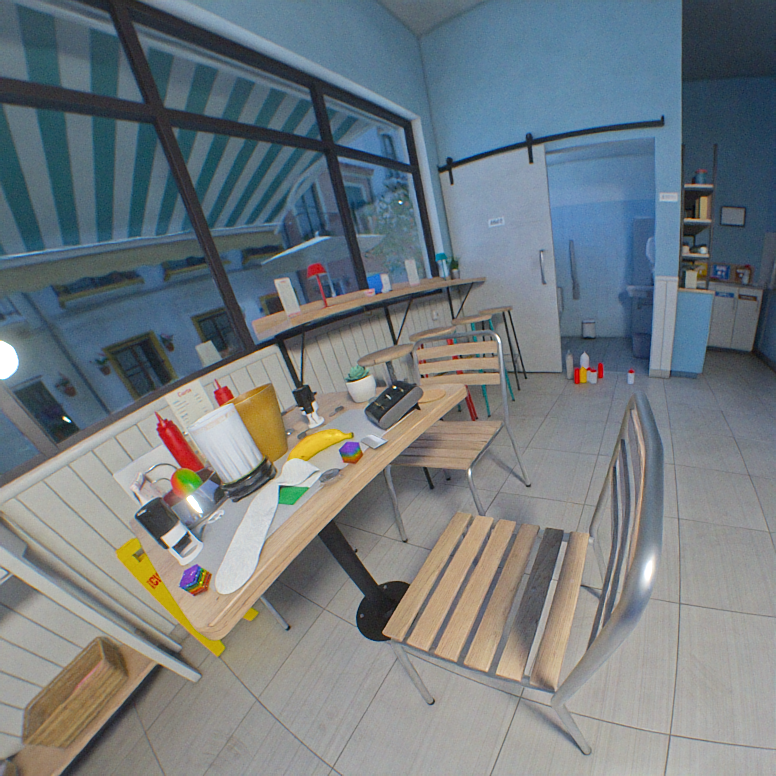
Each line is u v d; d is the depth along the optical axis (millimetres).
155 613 866
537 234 2191
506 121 1617
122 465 733
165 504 309
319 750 686
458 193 2097
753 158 2076
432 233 2304
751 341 3159
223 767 602
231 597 290
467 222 2269
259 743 680
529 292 2573
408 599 627
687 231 2261
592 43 1086
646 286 2971
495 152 1791
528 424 2160
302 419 780
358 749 698
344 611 1102
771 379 2597
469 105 1571
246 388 1202
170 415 886
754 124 1834
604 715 740
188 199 719
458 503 1559
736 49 1260
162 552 374
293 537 371
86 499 621
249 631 1028
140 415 770
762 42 1124
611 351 3598
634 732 688
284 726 736
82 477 604
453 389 739
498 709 789
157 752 592
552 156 2648
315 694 831
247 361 1171
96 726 474
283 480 482
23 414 444
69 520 571
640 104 1297
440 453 1108
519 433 2068
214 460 408
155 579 753
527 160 1777
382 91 1223
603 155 2620
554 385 2745
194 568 290
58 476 532
